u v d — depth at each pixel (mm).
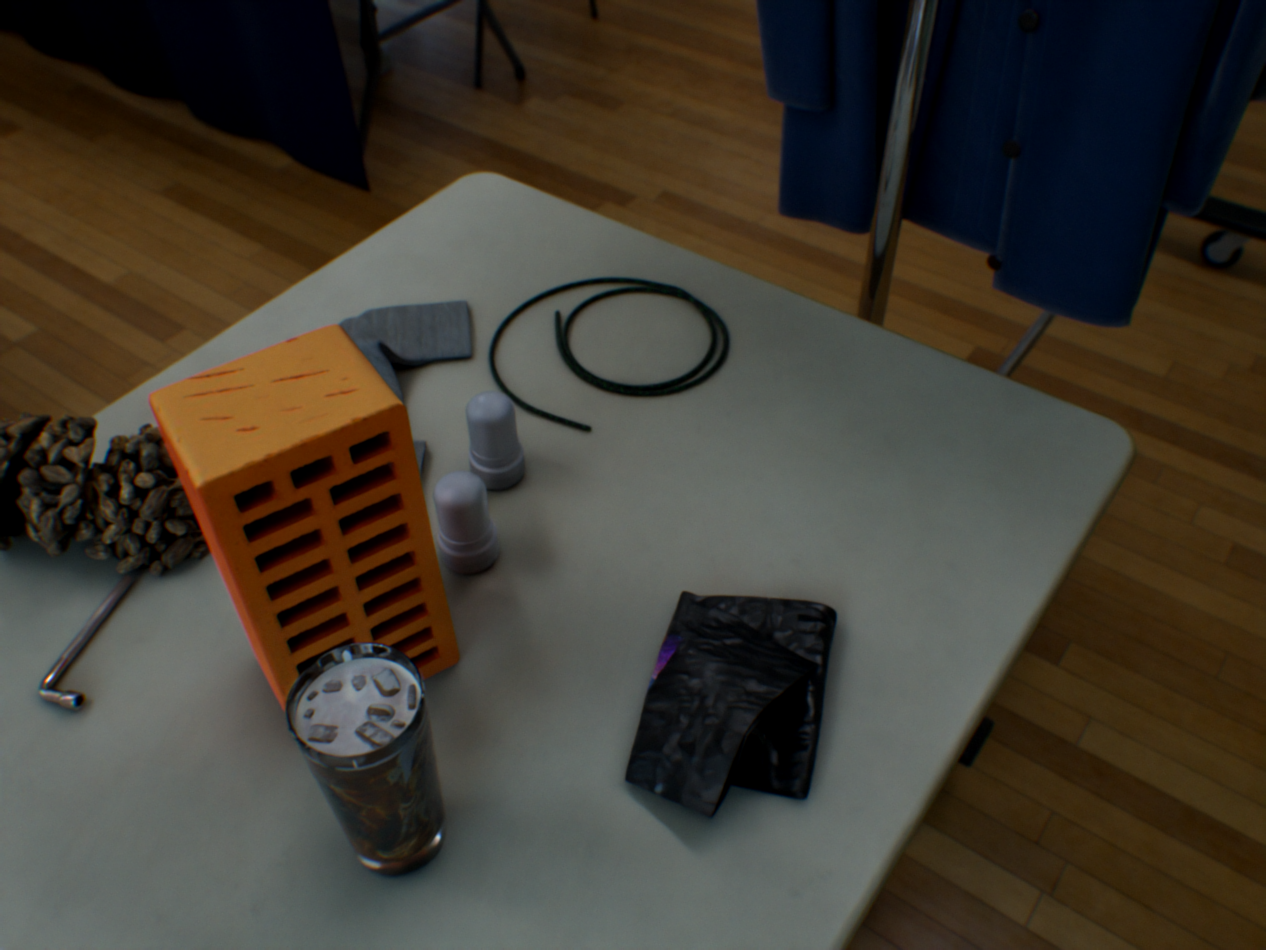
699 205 2569
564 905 685
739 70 3024
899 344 1053
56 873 702
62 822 726
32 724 777
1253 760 1577
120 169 2702
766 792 734
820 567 867
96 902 689
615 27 3213
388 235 1186
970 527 894
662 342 1058
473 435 893
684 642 794
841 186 1186
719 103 2899
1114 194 1005
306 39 2336
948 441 962
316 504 640
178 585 861
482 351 1052
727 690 748
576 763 752
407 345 1046
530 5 3321
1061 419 980
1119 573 1812
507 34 3189
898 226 1068
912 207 1227
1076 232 1051
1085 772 1566
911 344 1053
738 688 748
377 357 993
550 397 1006
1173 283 2348
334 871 701
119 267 2422
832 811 726
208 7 2481
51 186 2651
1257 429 2041
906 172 1025
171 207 2584
